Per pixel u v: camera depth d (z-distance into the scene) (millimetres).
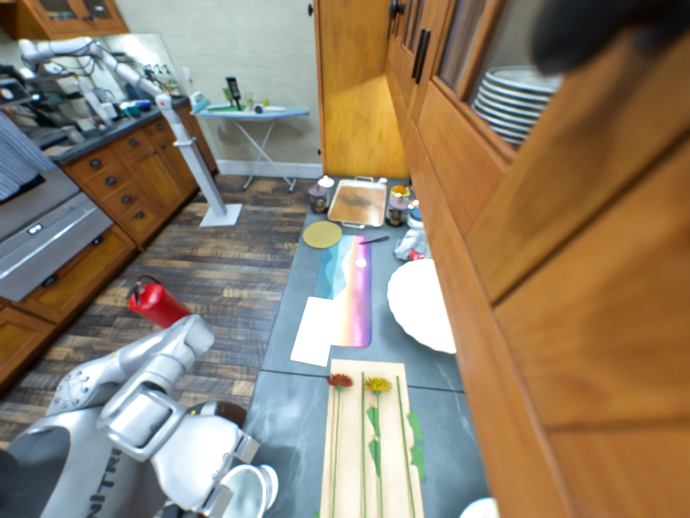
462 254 164
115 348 1510
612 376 67
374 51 859
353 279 777
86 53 1394
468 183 163
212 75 2284
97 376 378
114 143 1765
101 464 344
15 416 1258
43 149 1528
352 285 760
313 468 458
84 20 1745
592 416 72
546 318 91
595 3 51
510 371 109
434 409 526
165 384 325
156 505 442
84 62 1955
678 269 55
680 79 57
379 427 477
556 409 84
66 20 1645
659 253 59
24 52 1310
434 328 542
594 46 56
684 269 54
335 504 424
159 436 258
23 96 1425
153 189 2134
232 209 2545
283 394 547
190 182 2605
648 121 63
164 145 2191
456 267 172
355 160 1196
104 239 1746
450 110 205
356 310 697
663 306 57
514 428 104
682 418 53
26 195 1296
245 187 2852
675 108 58
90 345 1524
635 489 61
